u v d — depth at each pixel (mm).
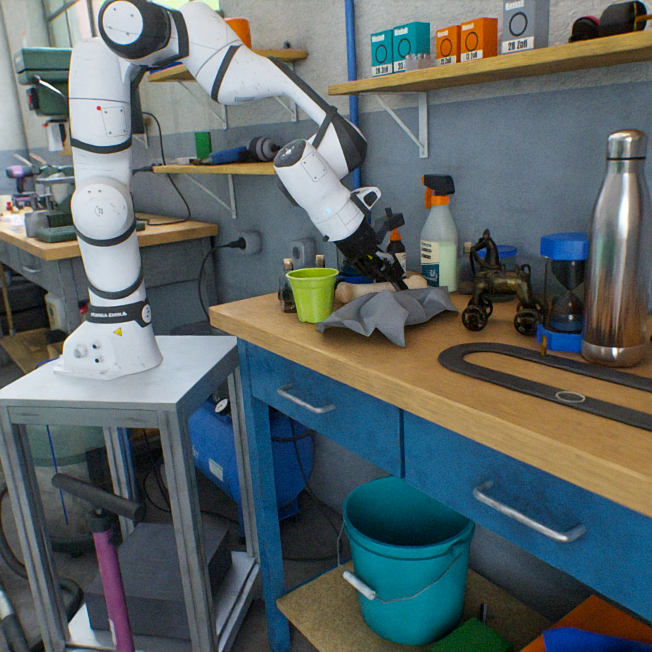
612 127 1056
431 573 1241
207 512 2114
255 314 1214
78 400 1166
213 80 1138
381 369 889
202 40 1117
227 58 1121
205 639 1275
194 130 2308
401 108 1443
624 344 822
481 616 1362
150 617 1373
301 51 1661
